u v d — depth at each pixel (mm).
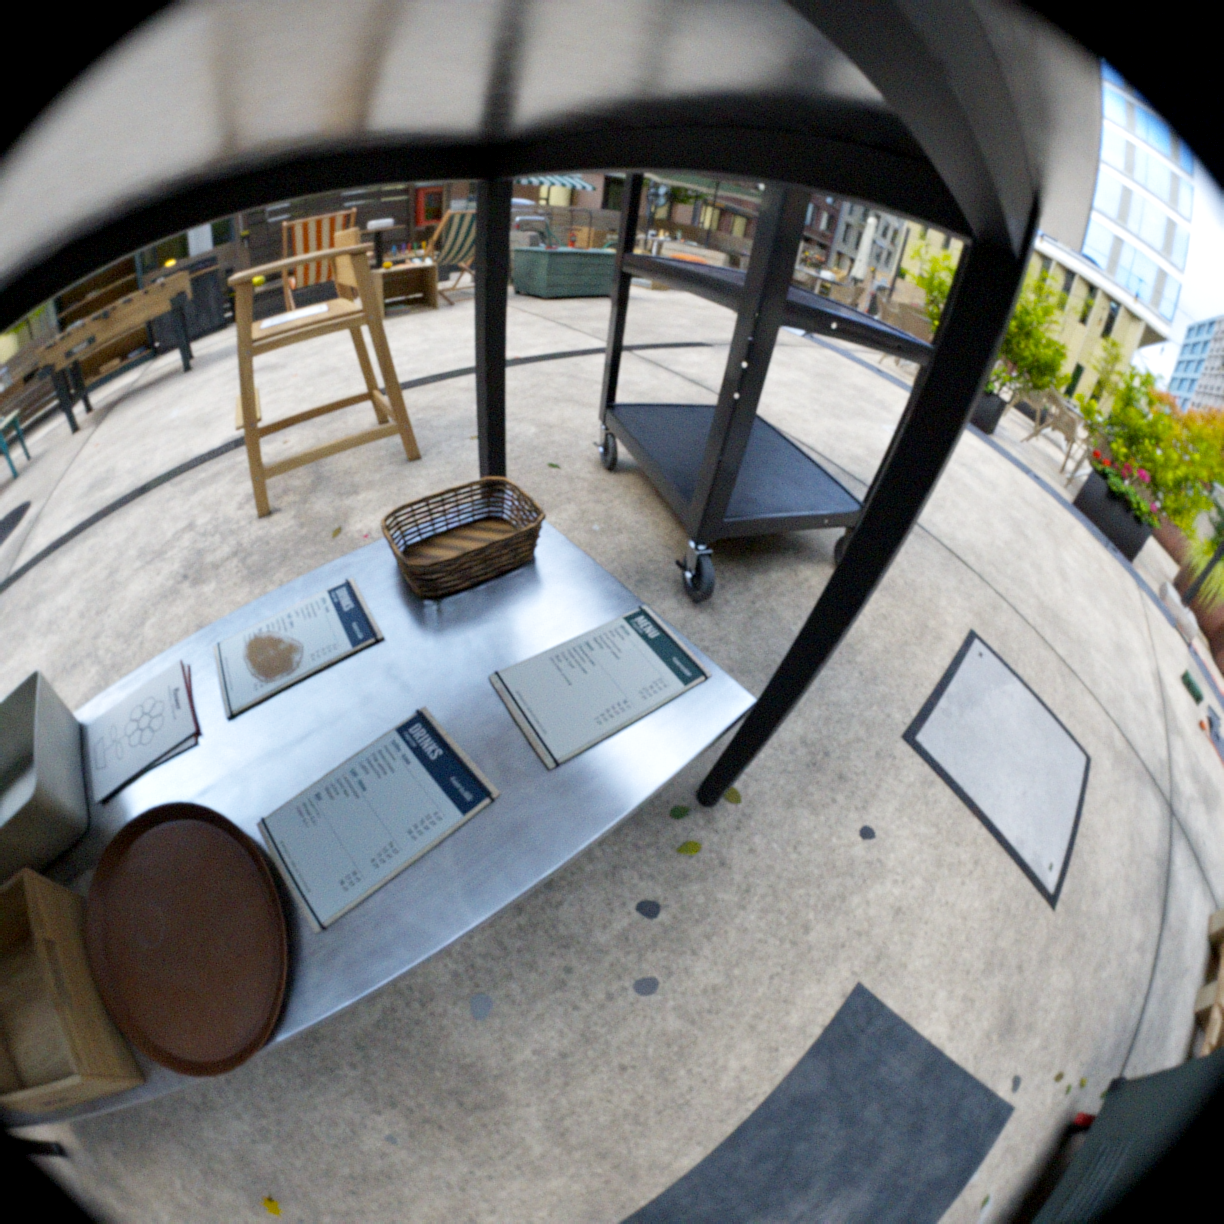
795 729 875
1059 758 859
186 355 2317
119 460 1453
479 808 459
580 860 681
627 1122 415
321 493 1250
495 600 660
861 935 609
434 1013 498
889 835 732
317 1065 402
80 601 864
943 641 1101
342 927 359
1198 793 744
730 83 130
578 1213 302
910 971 558
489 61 117
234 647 544
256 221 3060
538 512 686
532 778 494
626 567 1134
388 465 1371
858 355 4014
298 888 368
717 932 618
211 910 327
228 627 574
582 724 537
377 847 414
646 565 1147
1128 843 667
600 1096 442
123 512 1162
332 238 2353
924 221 177
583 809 477
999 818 749
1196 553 1770
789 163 211
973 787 800
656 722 556
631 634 634
